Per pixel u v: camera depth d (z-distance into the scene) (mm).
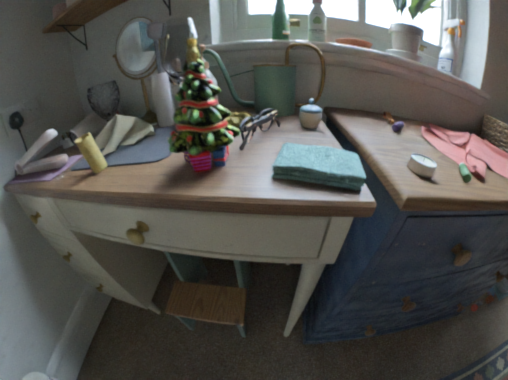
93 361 447
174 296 569
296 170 198
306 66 472
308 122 346
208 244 258
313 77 490
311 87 509
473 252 231
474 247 222
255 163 238
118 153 294
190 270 696
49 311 376
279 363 556
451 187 170
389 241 219
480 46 281
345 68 458
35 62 279
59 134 479
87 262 414
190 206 192
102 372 422
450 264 254
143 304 573
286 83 388
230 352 594
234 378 507
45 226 344
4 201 267
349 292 314
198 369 527
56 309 412
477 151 250
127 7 349
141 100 562
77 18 286
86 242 364
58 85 416
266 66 364
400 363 464
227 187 196
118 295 562
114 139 298
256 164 235
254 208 185
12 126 249
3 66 163
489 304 495
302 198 178
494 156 283
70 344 404
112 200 202
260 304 771
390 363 478
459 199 154
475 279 310
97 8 293
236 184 200
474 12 224
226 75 411
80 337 470
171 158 263
